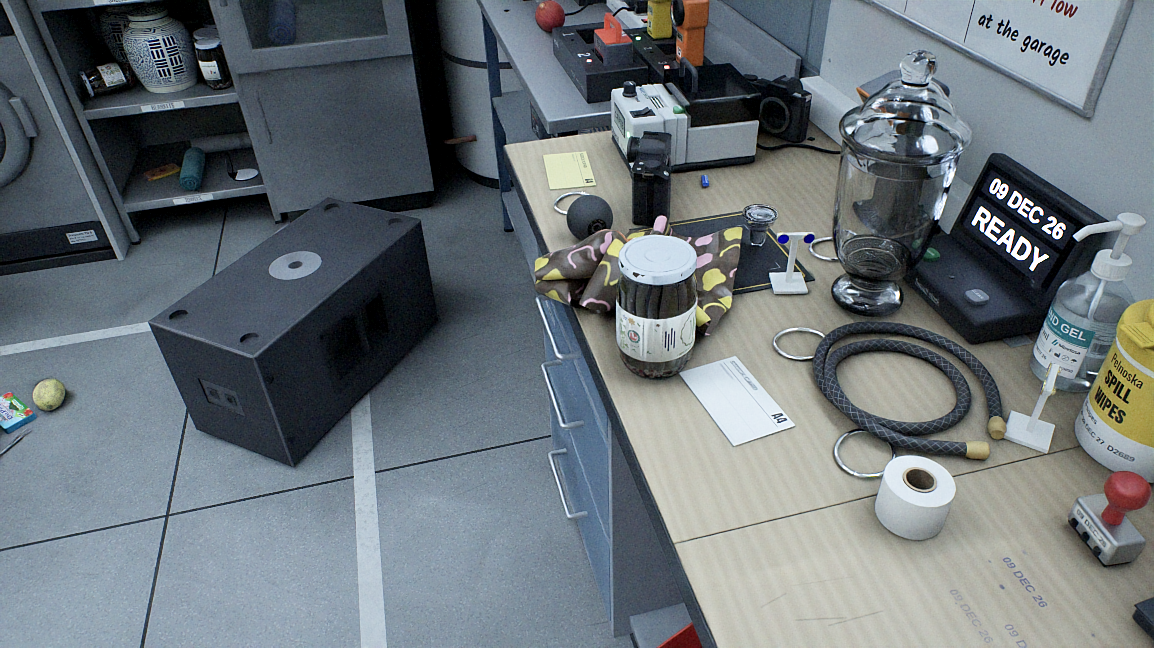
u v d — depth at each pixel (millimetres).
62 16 2631
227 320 1863
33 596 1720
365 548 1794
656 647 1337
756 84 1418
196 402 1994
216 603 1694
